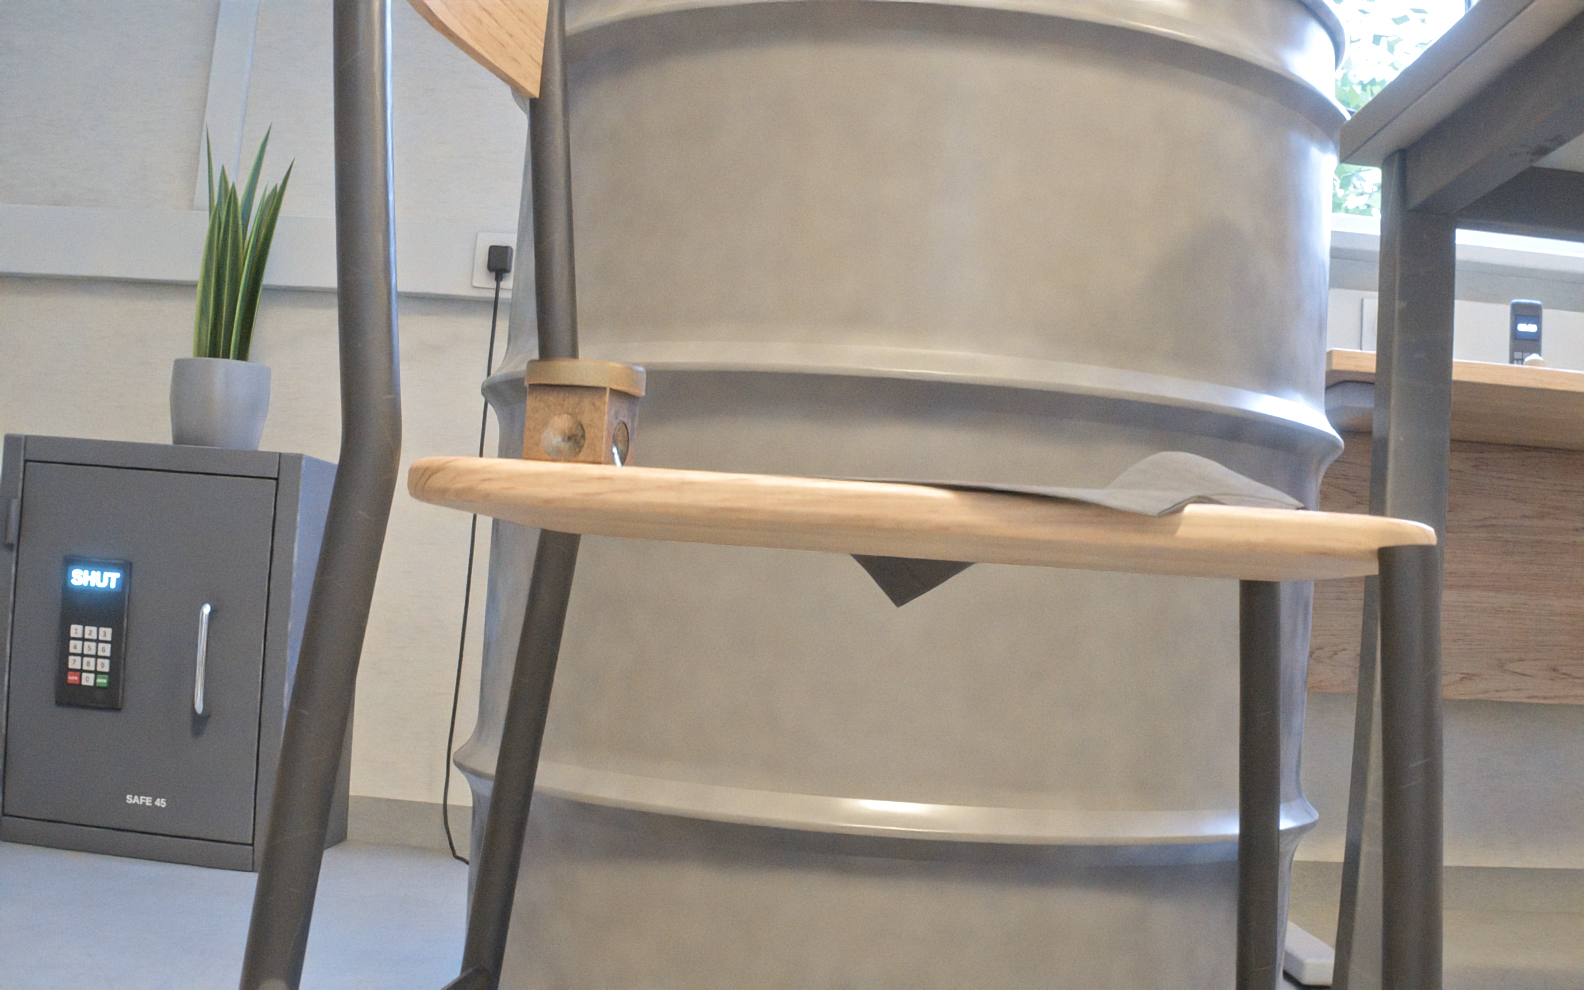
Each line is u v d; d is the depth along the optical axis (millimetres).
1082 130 1223
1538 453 2852
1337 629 2838
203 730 2573
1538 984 2304
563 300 1048
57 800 2568
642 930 1228
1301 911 2908
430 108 3046
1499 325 2975
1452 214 1173
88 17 3057
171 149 3044
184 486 2591
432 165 3041
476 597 3004
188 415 2769
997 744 1196
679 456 1243
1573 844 2980
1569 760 2987
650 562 1247
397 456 689
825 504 690
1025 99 1216
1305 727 2991
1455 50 993
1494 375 2215
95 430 3019
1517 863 2979
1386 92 1128
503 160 3041
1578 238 1192
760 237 1230
